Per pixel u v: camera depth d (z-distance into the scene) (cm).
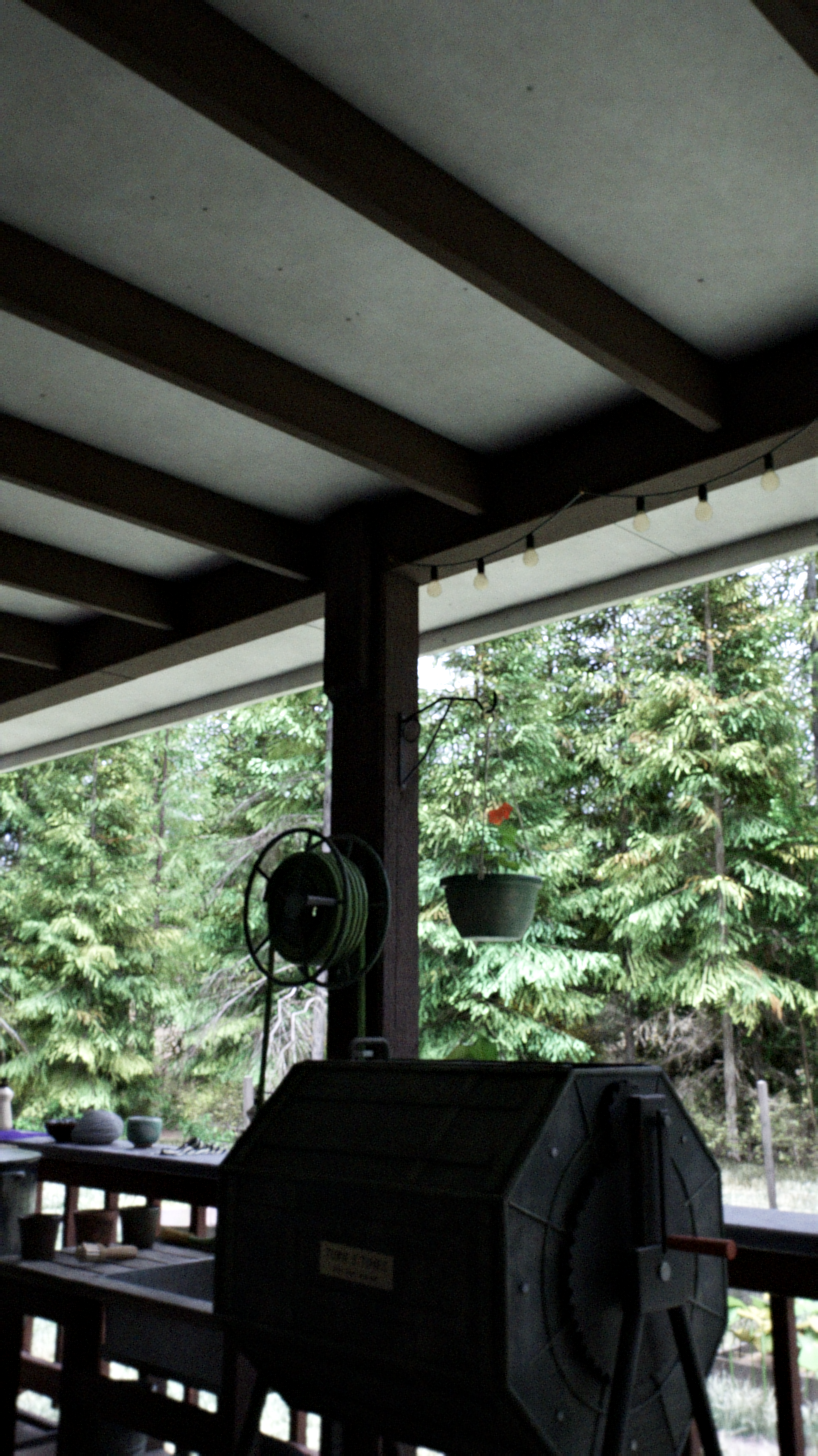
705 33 169.3
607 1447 163.8
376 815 299.9
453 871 2316.6
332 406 258.3
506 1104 180.0
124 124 186.5
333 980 300.3
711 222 208.7
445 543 300.7
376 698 307.0
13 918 2660.1
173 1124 2719.8
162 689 493.2
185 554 354.0
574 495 275.2
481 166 195.3
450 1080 192.7
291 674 468.5
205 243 214.5
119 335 221.7
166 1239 307.5
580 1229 172.0
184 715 511.9
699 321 237.7
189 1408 232.3
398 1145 184.7
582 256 217.9
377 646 310.0
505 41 170.7
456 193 197.0
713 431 250.9
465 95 180.6
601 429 273.1
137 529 336.5
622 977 2514.9
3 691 442.5
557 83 178.2
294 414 250.0
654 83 178.2
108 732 549.7
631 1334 169.9
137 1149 358.6
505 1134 175.6
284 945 289.9
